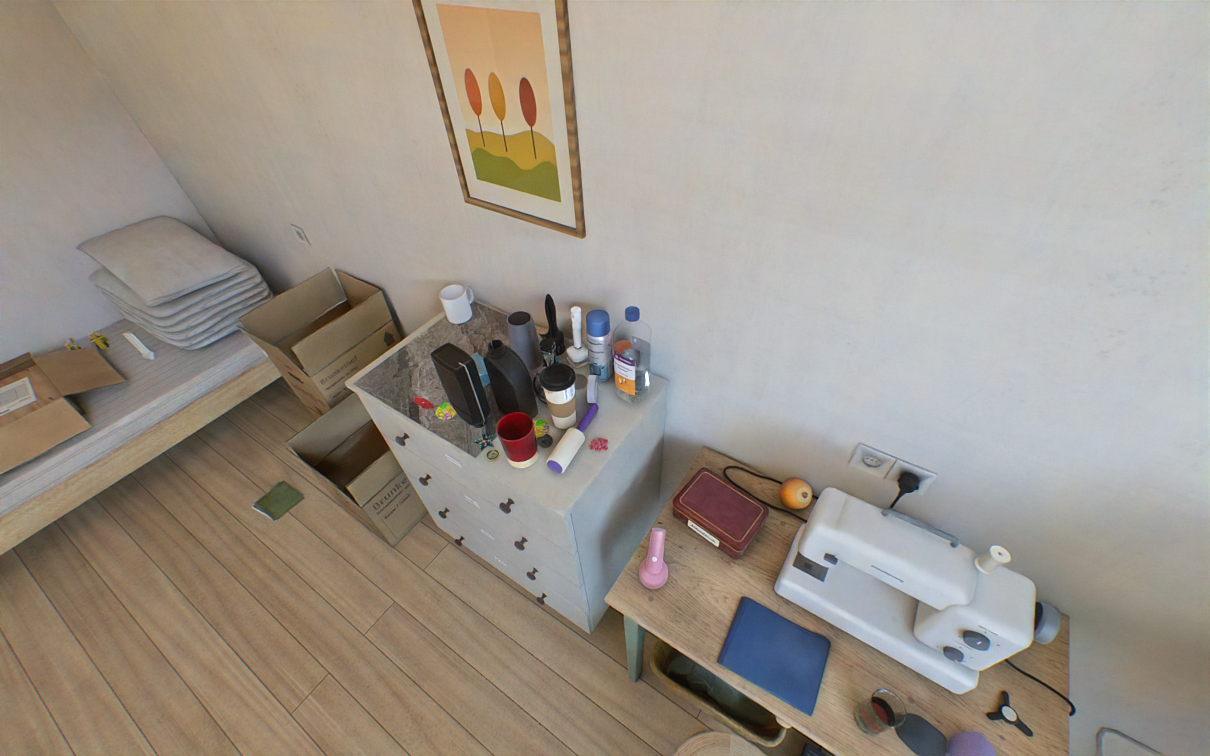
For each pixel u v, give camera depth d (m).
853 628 1.024
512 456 1.112
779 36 0.720
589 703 1.626
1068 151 0.630
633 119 0.928
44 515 1.924
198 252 2.179
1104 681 1.163
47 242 2.276
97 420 2.047
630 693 1.642
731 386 1.233
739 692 1.527
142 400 2.119
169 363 2.281
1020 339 0.796
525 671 1.699
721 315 1.108
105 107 2.269
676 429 1.478
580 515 1.160
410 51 1.129
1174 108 0.563
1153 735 1.185
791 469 1.303
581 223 1.149
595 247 1.193
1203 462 0.767
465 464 1.253
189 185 2.501
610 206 1.089
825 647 1.031
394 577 1.947
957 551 0.889
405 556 2.007
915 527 0.925
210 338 2.279
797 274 0.941
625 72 0.880
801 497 1.218
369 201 1.636
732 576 1.158
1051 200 0.668
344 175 1.622
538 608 1.846
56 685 1.731
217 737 1.603
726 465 1.375
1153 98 0.566
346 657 1.750
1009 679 0.995
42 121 2.135
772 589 1.133
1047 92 0.608
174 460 2.394
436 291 1.766
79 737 1.621
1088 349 0.753
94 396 2.146
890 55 0.665
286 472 2.320
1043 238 0.698
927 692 0.983
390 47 1.156
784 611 1.099
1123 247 0.659
